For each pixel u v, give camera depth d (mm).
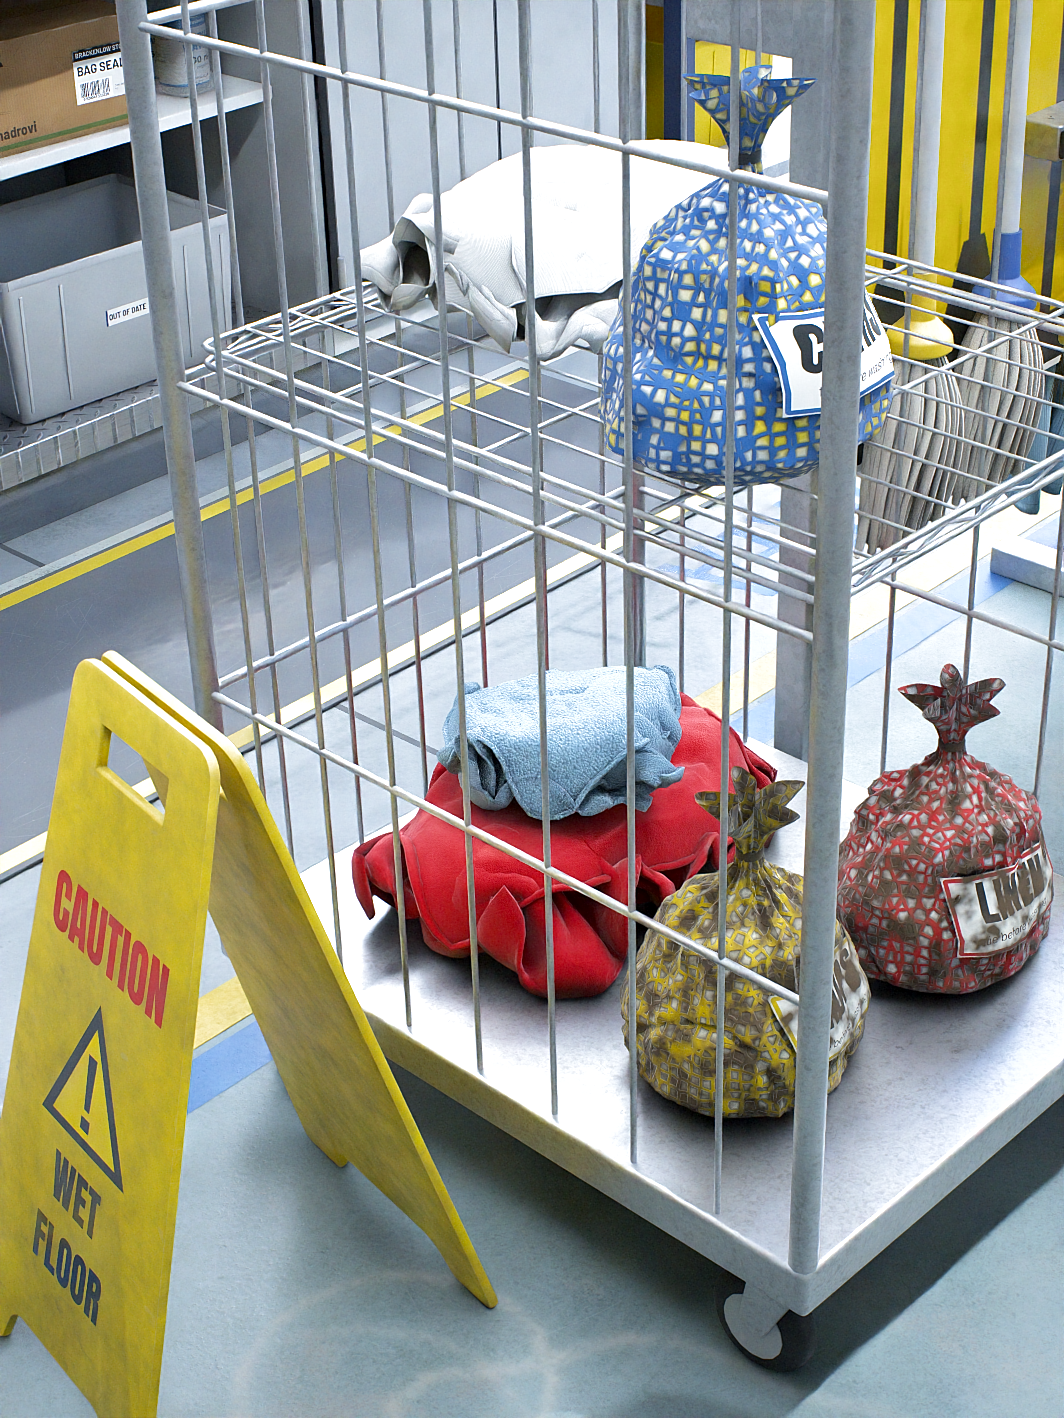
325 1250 2078
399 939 2200
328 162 3485
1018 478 1674
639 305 1654
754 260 1600
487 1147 2192
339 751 2817
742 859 1913
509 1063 2037
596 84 2210
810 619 2468
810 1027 1683
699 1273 2041
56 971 1847
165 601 3156
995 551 3152
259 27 1699
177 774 1674
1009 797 2071
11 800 2732
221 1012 2380
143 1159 1764
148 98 1830
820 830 1597
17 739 2852
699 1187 1894
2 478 3246
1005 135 1968
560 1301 2016
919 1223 2086
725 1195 1885
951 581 3154
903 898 2046
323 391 1846
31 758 2813
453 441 1755
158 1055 1731
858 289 1402
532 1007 2105
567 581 3180
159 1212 1752
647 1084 2008
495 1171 2163
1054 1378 1922
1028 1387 1914
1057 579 2111
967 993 2104
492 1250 2073
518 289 1873
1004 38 2400
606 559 1655
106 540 3333
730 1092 1922
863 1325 1981
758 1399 1913
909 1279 2026
